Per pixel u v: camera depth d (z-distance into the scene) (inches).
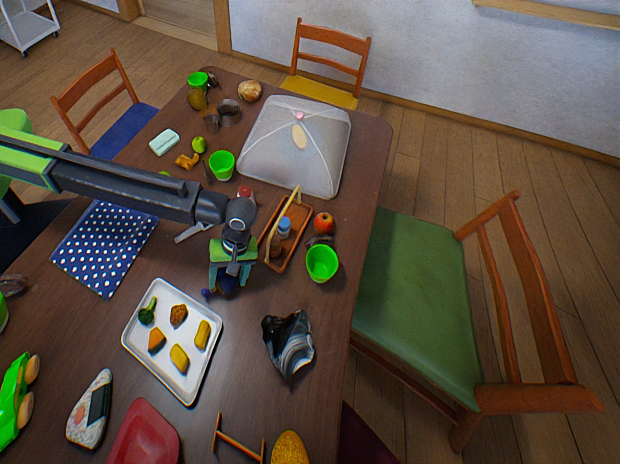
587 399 23.45
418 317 35.29
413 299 36.65
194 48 114.71
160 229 35.71
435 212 62.10
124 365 25.94
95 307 29.09
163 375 25.26
